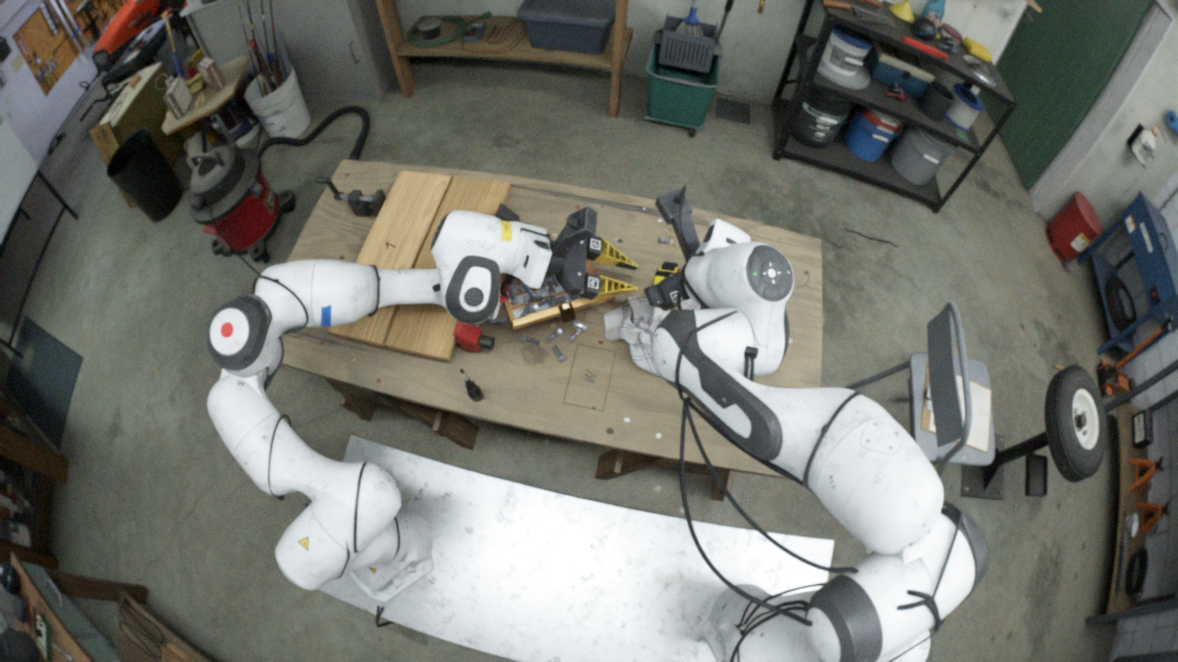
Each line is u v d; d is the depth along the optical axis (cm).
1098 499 156.5
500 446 173.6
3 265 212.3
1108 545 144.2
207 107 167.3
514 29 217.7
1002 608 142.5
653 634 95.2
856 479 40.7
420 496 105.8
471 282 80.1
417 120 234.1
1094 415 108.7
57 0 166.5
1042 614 137.1
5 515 108.5
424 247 109.1
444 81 246.4
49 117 254.5
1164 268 121.7
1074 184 190.3
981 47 147.9
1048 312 200.6
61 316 190.3
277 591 148.3
